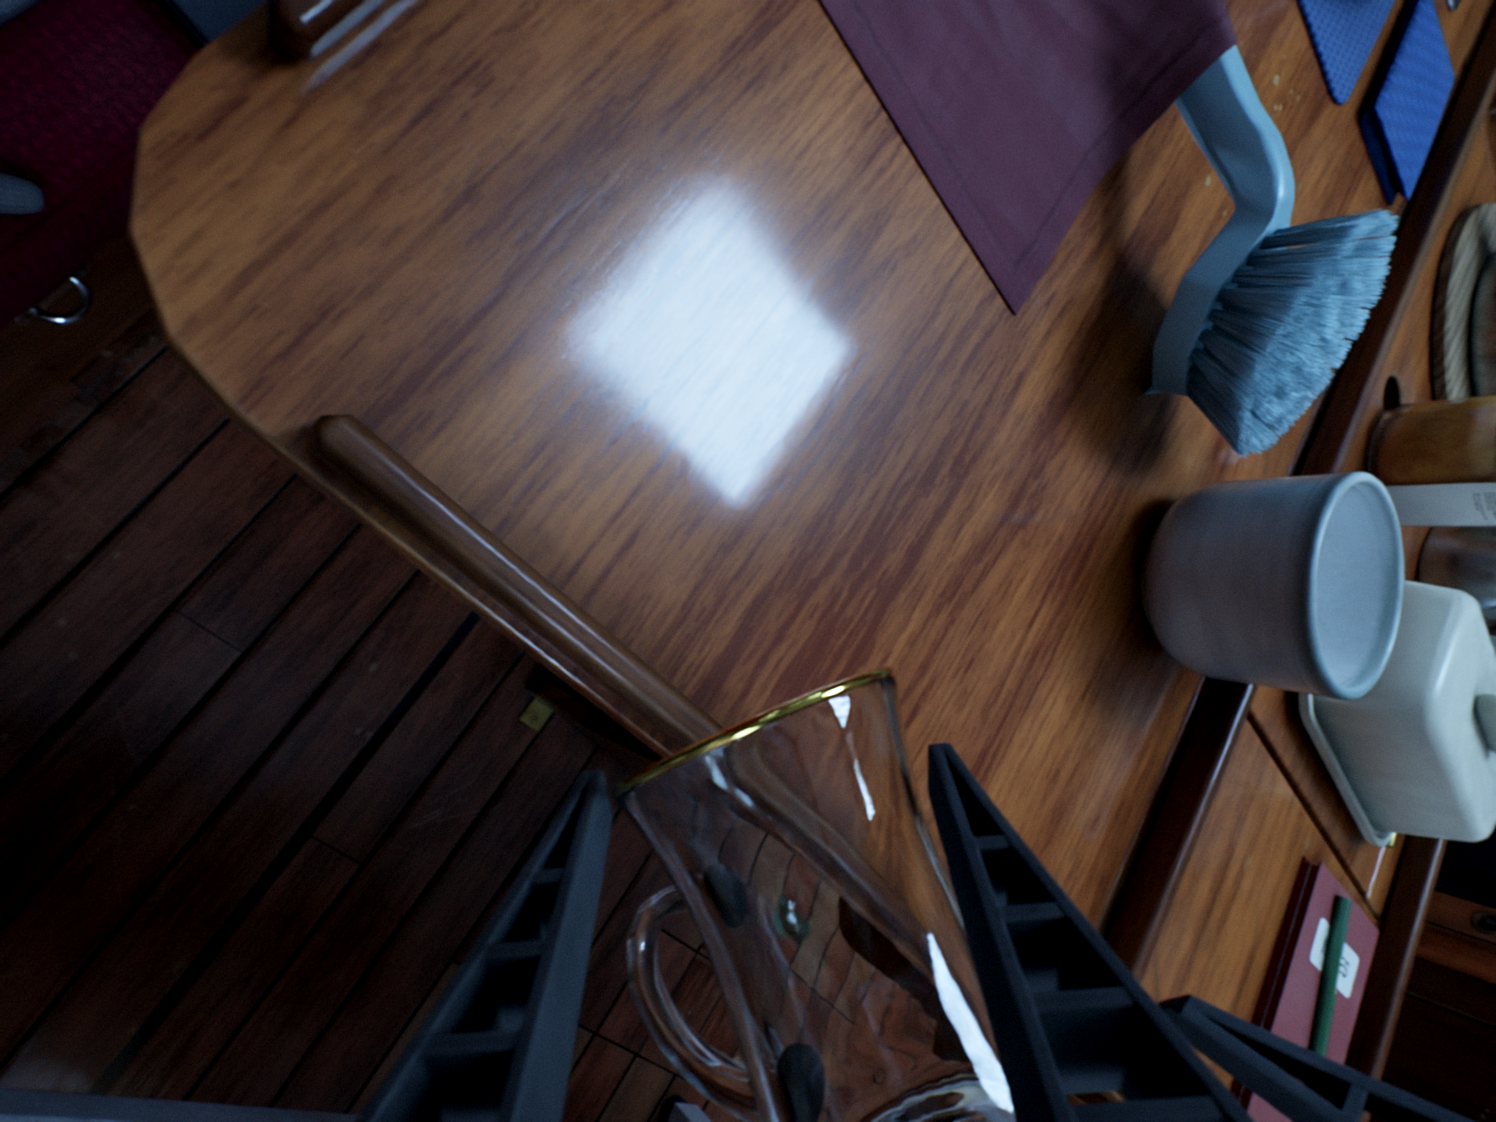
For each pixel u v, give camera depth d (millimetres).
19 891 711
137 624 750
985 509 296
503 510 198
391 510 173
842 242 255
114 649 741
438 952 914
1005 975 106
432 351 188
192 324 162
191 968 785
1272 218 300
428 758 901
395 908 887
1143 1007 100
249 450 795
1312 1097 131
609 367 213
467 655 921
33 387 613
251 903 811
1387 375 499
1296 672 300
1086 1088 108
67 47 374
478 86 192
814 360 250
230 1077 805
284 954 828
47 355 578
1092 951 109
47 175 375
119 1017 754
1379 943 518
